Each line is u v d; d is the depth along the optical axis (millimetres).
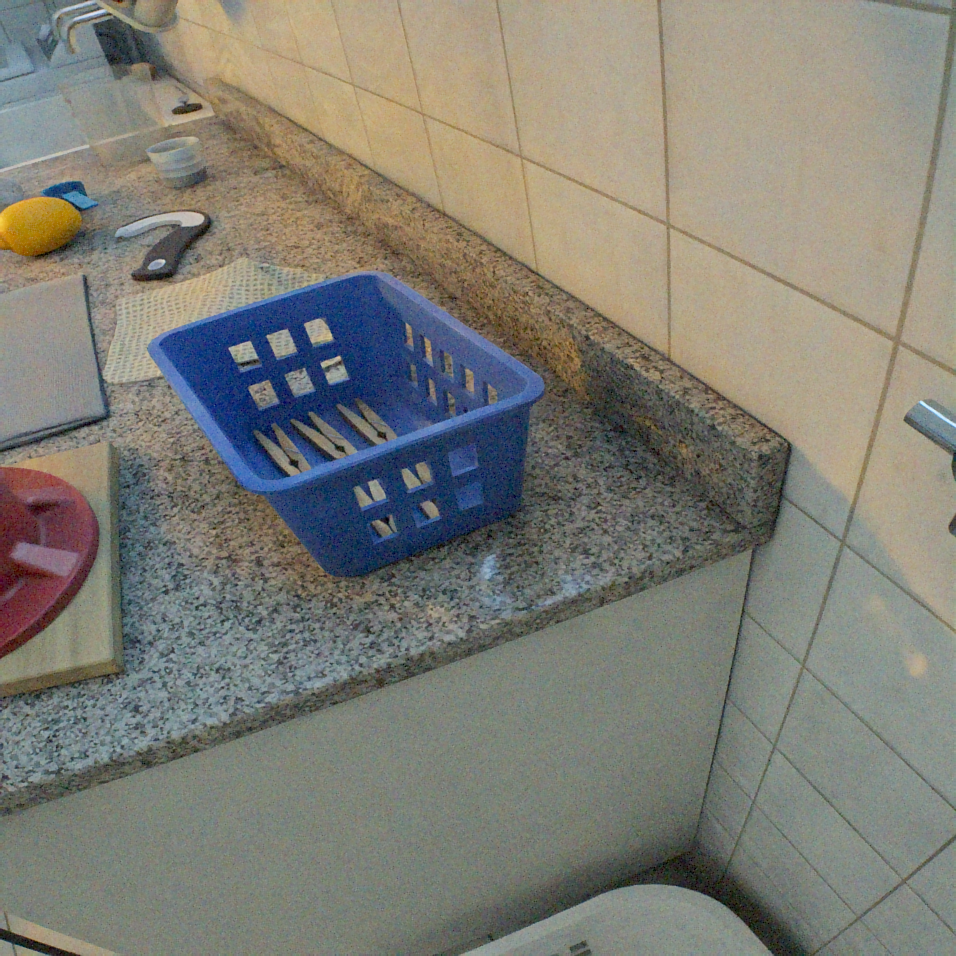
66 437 627
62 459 580
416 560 490
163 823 498
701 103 357
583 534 492
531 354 634
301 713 438
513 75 485
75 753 410
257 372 559
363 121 763
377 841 637
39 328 762
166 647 460
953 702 413
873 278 326
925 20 237
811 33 281
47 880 500
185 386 469
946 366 316
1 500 475
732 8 306
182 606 482
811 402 405
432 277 747
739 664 638
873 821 556
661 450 525
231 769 481
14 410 654
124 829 487
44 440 628
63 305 795
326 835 595
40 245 889
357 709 484
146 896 566
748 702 658
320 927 745
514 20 448
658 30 352
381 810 597
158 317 746
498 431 439
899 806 513
